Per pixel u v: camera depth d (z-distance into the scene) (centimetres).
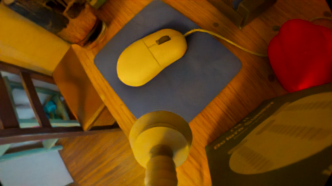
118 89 23.4
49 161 99.4
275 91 18.2
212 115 19.9
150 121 9.6
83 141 109.1
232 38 20.9
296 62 12.7
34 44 66.8
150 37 20.1
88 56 26.7
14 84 68.3
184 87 21.1
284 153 5.3
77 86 61.9
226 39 20.7
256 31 20.1
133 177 95.2
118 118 23.1
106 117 107.1
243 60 20.0
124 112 23.0
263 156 6.4
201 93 20.4
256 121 12.9
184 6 23.7
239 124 17.1
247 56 20.0
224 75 20.0
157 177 6.0
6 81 63.2
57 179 94.2
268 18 19.9
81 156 107.6
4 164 72.1
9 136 28.8
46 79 64.4
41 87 88.6
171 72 21.9
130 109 22.4
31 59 71.5
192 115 20.2
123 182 96.2
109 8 27.8
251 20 19.5
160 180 5.6
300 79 13.0
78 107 59.7
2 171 68.9
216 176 8.3
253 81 19.2
